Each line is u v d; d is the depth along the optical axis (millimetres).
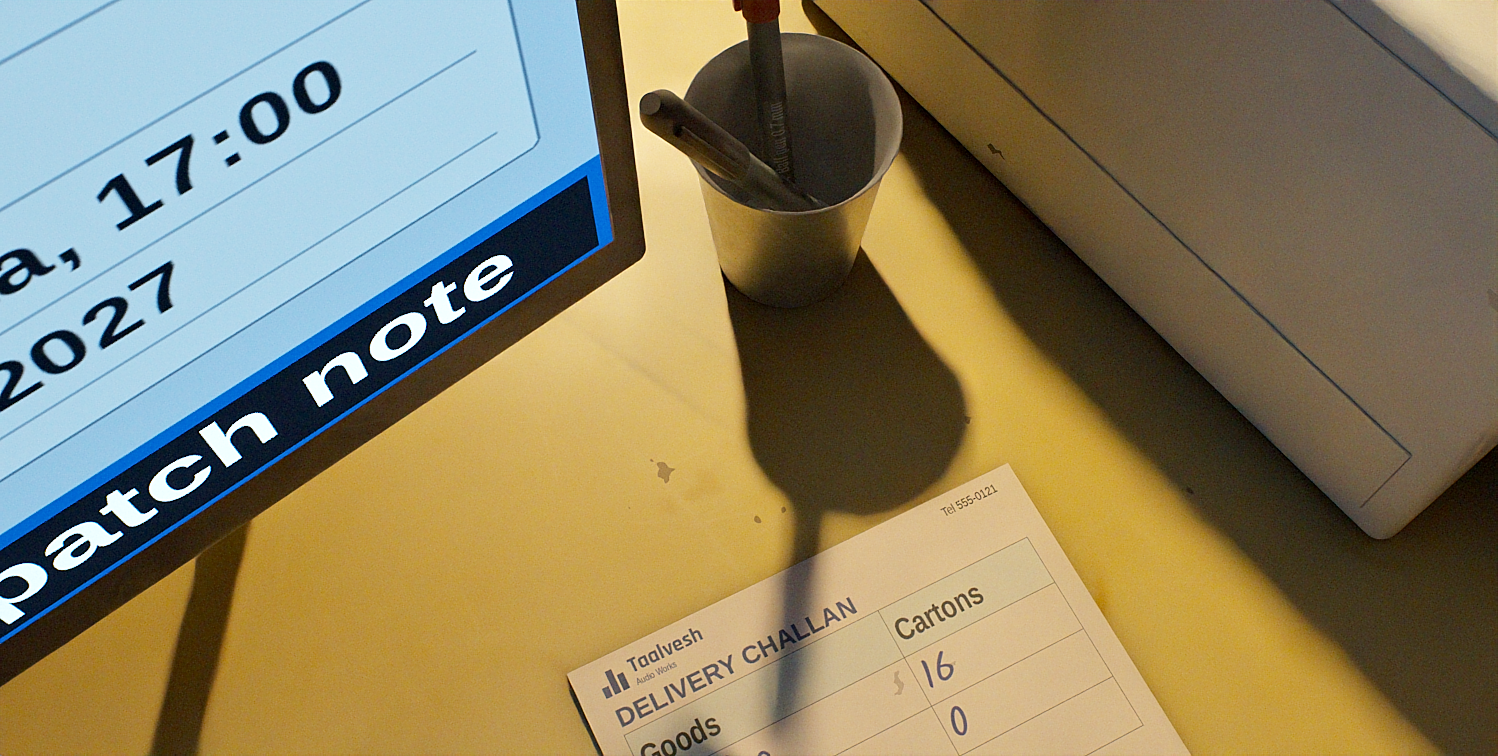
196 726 445
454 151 299
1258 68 382
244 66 245
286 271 292
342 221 292
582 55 303
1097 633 456
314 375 324
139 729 444
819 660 451
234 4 234
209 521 342
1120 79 432
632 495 478
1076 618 458
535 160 320
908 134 540
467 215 318
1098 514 477
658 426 489
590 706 444
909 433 489
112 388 283
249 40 241
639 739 440
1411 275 381
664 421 490
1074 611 458
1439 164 350
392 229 304
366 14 254
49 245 246
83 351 270
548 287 364
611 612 461
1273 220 413
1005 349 502
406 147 288
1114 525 476
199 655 454
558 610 461
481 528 473
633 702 445
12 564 303
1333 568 470
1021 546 467
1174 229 454
